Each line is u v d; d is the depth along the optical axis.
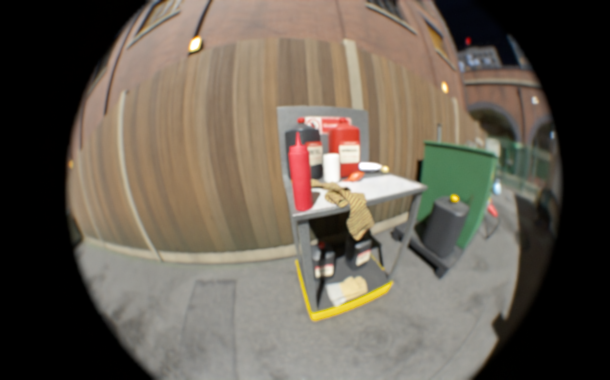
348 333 0.511
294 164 0.337
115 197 0.434
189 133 0.686
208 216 0.896
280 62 0.712
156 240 0.760
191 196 0.813
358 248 0.788
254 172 0.909
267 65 0.698
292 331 0.544
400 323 0.484
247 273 0.990
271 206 1.021
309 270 0.460
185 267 0.883
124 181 0.487
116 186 0.430
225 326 0.488
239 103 0.741
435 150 0.984
